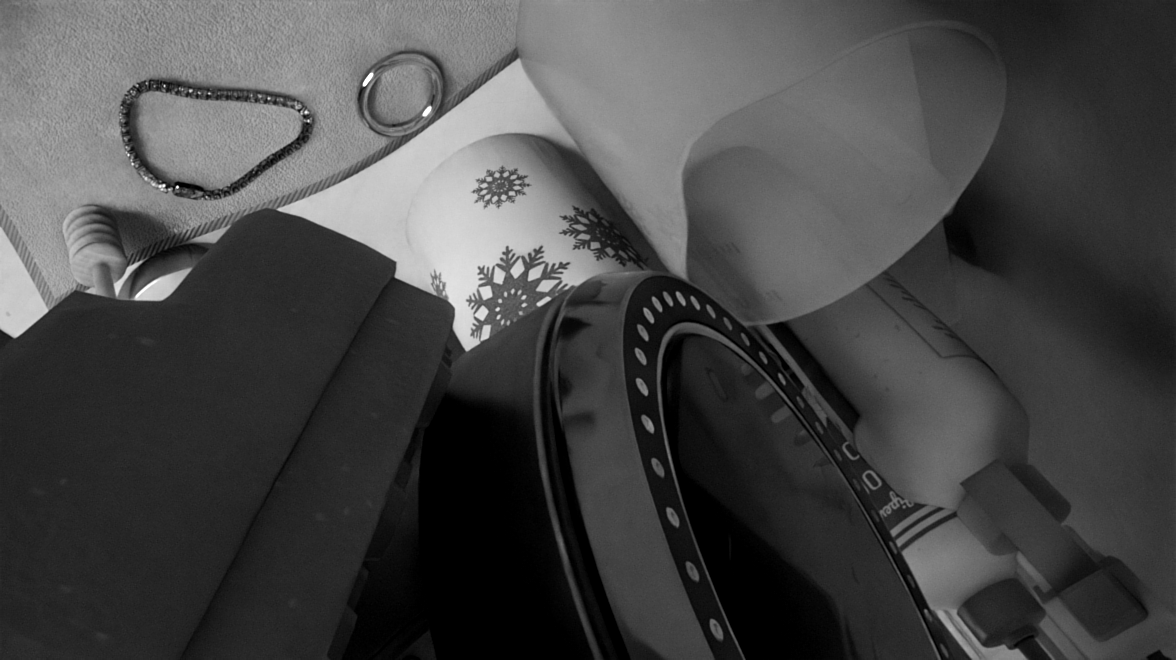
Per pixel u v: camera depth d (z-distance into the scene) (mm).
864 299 392
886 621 61
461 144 414
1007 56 430
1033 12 391
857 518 67
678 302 59
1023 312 599
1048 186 471
